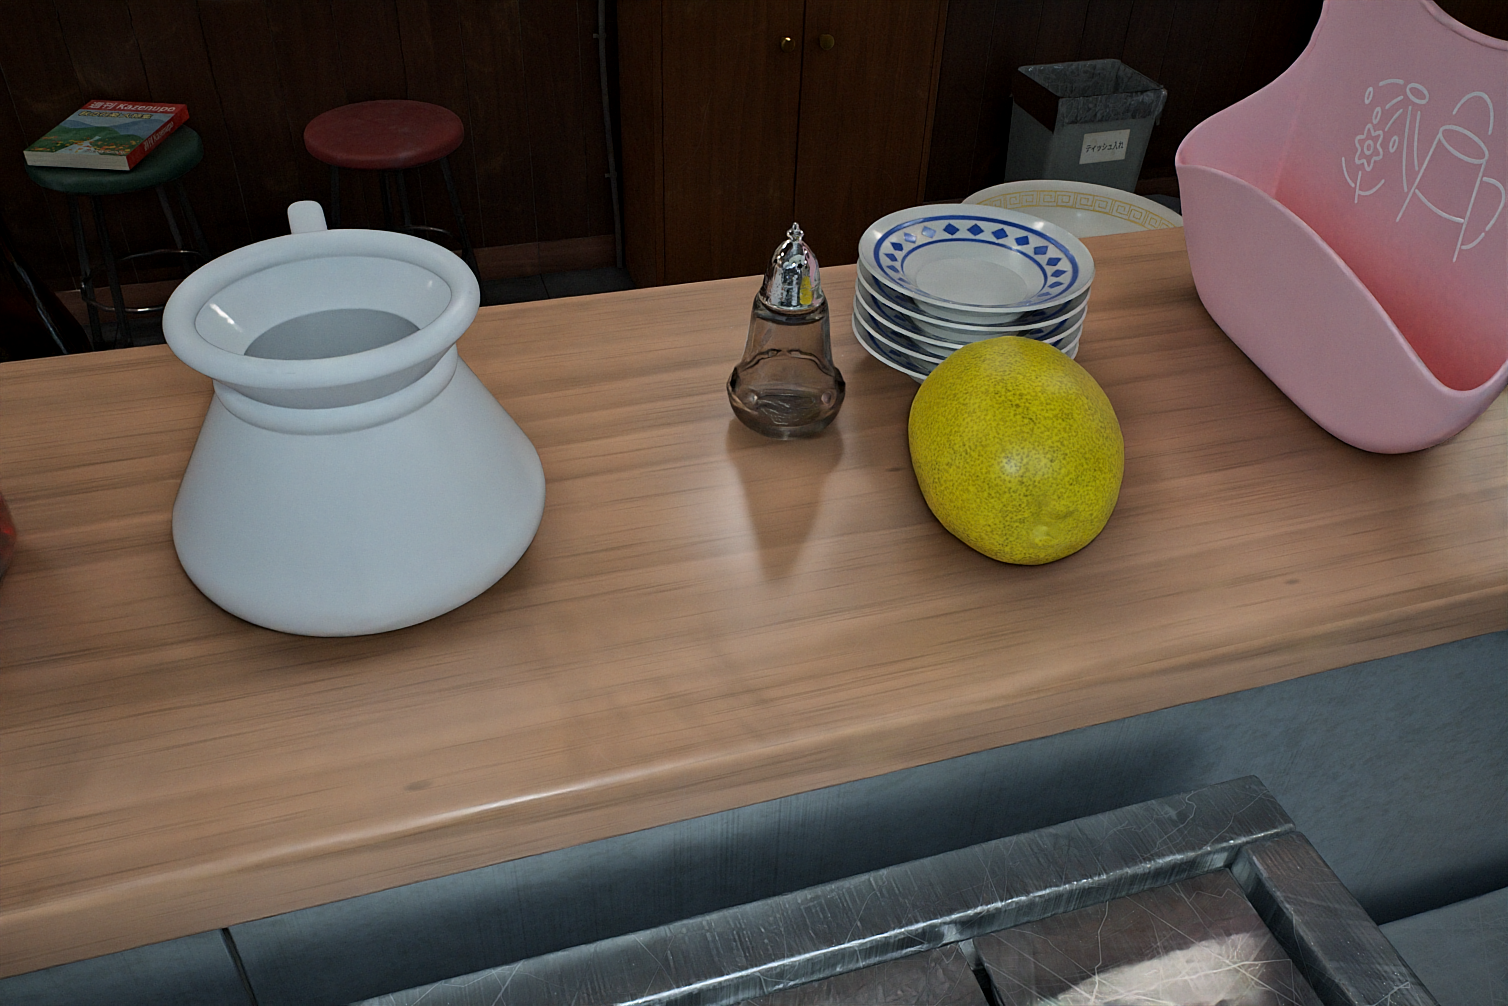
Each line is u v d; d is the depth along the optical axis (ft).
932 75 8.197
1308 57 1.852
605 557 1.447
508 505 1.357
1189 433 1.699
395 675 1.285
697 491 1.555
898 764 1.308
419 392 1.262
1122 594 1.427
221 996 1.299
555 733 1.230
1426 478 1.633
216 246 8.475
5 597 1.358
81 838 1.112
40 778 1.164
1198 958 1.393
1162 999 1.351
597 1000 1.303
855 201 8.592
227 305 1.312
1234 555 1.491
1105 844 1.485
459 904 1.328
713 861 1.423
